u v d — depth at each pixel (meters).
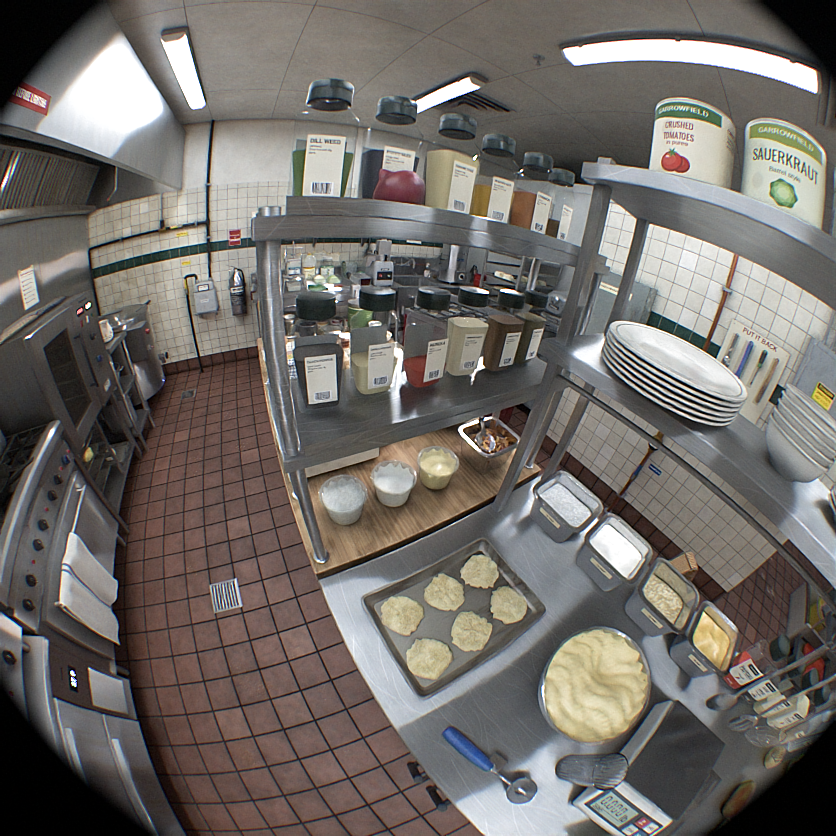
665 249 1.257
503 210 0.481
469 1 0.475
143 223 1.684
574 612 0.514
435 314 2.276
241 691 0.706
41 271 0.744
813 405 0.213
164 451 1.736
